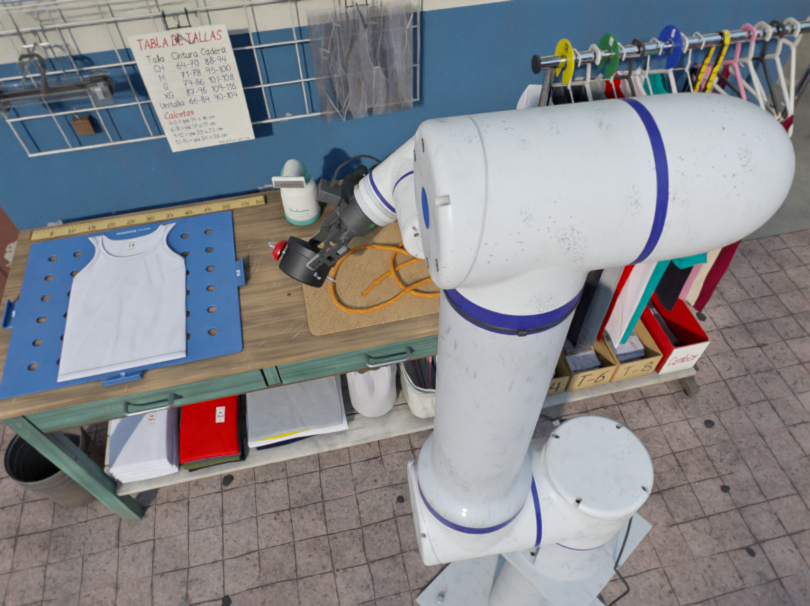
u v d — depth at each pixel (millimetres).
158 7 1273
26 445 1759
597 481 828
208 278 1401
